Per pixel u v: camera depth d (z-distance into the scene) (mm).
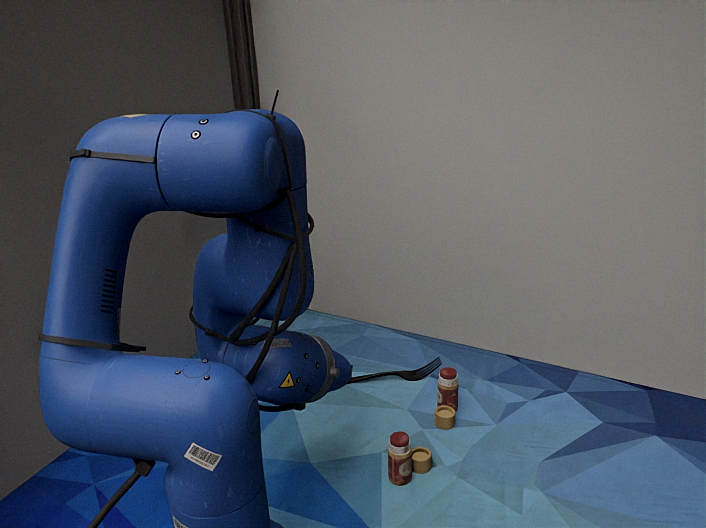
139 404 491
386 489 788
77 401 500
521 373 990
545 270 951
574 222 904
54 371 507
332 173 1059
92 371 510
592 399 926
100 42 816
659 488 769
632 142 829
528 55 847
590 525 725
